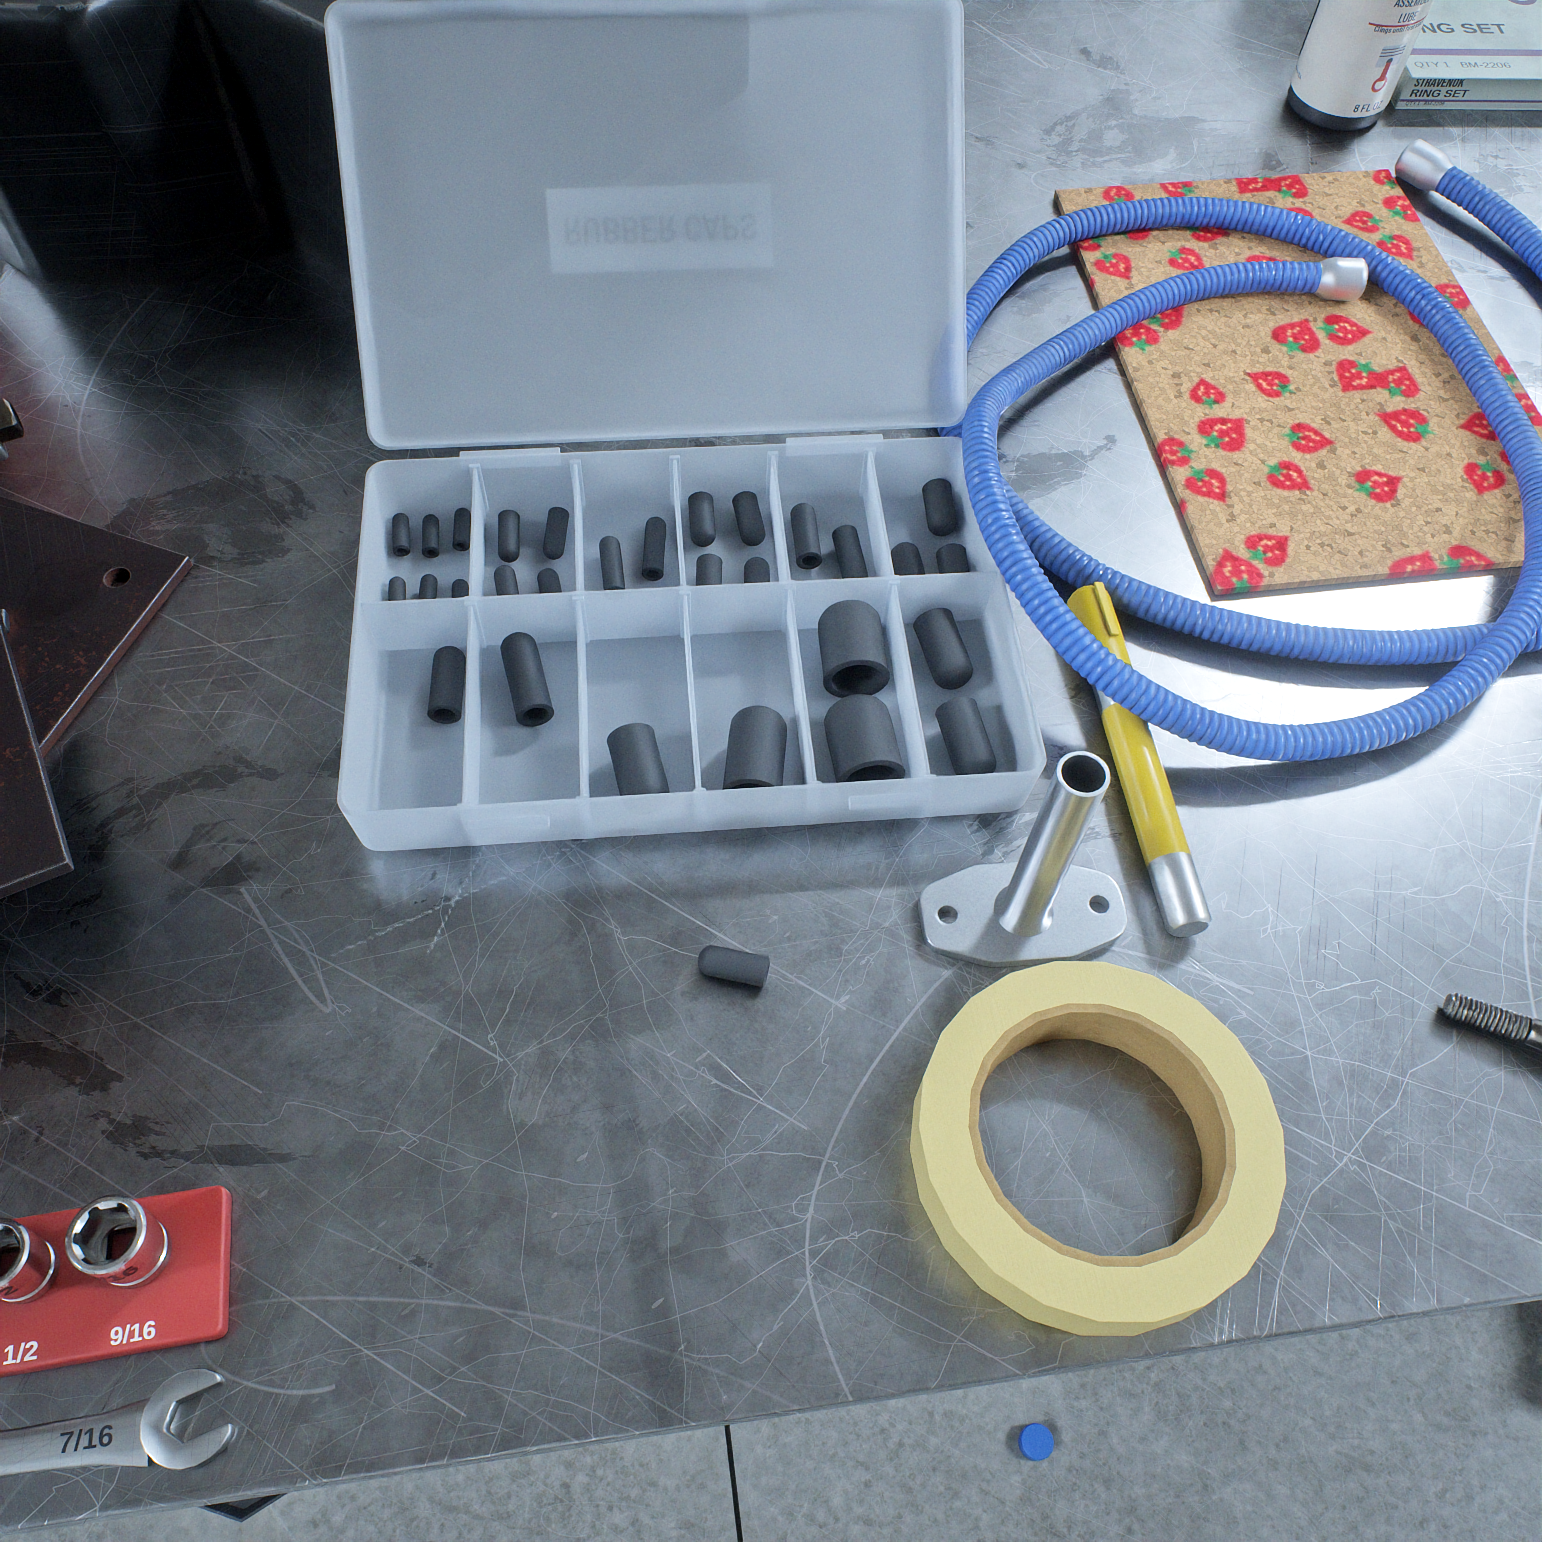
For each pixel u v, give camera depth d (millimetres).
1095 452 596
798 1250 413
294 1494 1163
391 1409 386
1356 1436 1214
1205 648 541
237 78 584
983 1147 431
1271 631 528
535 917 469
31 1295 388
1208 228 675
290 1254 408
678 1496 1171
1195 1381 1234
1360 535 569
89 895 468
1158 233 672
